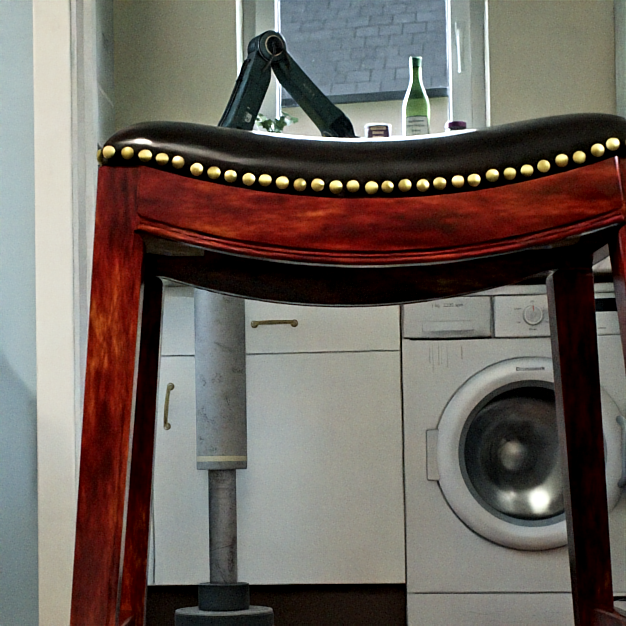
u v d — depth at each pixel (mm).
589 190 1295
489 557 3590
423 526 3611
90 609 1248
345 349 3639
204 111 4312
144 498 1591
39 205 2043
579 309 1573
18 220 2060
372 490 3615
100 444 1269
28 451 2042
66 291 2033
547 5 4221
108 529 1258
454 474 3562
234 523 3445
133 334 1284
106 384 1277
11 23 2075
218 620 3339
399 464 3611
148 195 1300
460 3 4406
